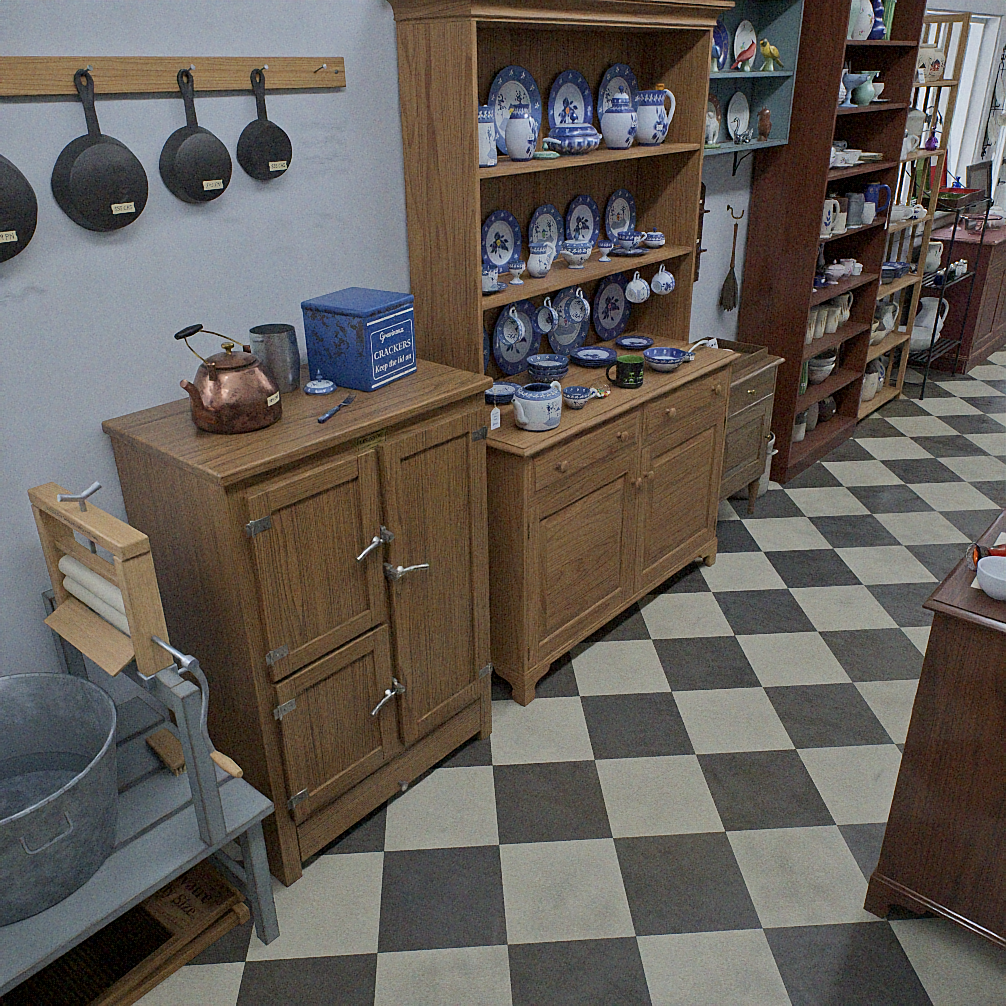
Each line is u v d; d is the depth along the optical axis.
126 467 2.085
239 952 2.121
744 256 4.219
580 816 2.490
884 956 2.086
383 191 2.519
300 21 2.187
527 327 3.092
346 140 2.380
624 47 3.086
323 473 1.964
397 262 2.629
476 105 2.298
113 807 1.840
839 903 2.219
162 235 2.074
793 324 4.138
